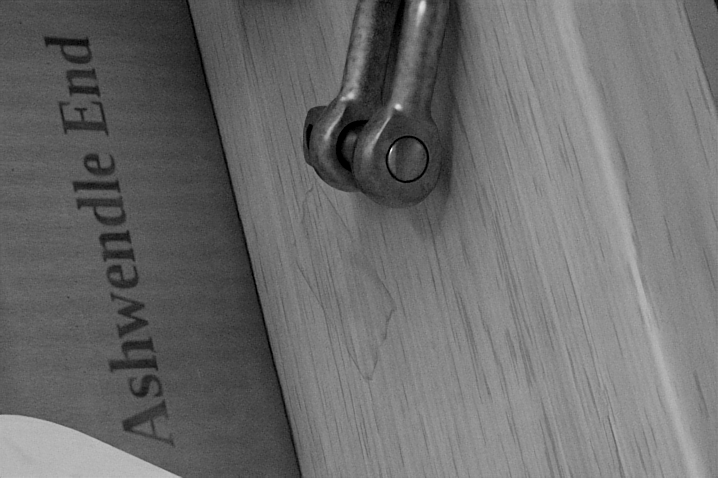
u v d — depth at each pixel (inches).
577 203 11.65
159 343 15.91
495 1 12.49
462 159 13.03
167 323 16.05
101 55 17.16
